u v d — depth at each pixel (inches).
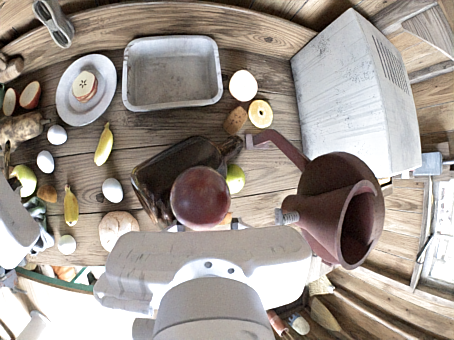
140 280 4.26
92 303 12.11
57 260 11.76
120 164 14.50
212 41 14.97
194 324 2.49
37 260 10.71
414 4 6.60
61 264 11.90
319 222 6.81
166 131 15.91
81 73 11.87
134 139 14.96
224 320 2.60
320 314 47.35
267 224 19.07
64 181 12.53
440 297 13.67
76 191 12.98
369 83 10.51
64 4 7.38
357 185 5.77
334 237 5.60
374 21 12.33
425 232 21.09
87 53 12.67
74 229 12.76
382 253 33.25
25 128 9.07
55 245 11.82
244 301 3.20
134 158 14.93
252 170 18.54
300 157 11.23
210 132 17.23
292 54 18.99
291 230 6.97
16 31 5.51
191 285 3.43
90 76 12.23
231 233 7.01
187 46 15.28
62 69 11.97
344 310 43.12
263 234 6.91
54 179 12.11
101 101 13.29
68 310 10.92
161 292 4.39
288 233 6.85
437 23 5.26
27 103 9.35
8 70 6.19
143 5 9.74
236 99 18.11
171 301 3.16
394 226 30.59
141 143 15.17
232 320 2.63
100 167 13.86
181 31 13.95
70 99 12.44
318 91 16.29
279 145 13.59
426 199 21.48
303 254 5.04
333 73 13.90
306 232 10.77
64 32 7.33
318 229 6.86
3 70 5.70
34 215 10.17
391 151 10.08
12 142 8.43
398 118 10.94
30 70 9.88
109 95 13.49
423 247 18.66
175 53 15.75
